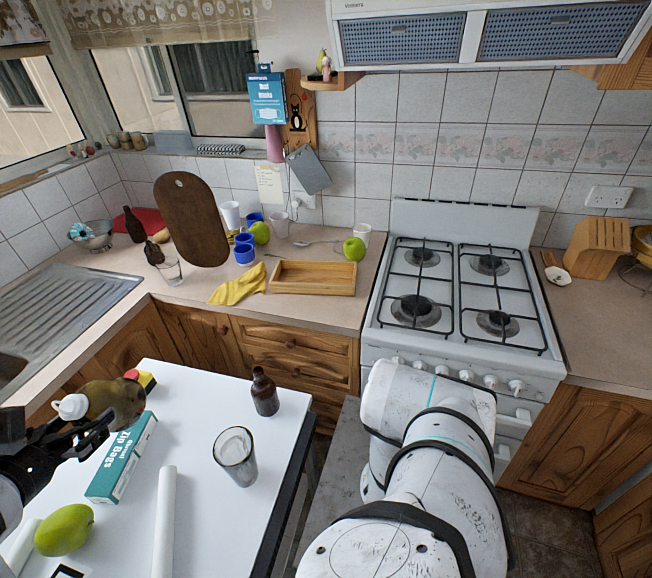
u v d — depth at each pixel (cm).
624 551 109.0
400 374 55.6
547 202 124.0
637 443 98.8
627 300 108.5
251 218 158.6
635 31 59.5
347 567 19.3
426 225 136.0
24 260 140.2
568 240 130.1
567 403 97.4
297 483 82.5
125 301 122.6
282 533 75.5
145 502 78.1
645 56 71.1
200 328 134.3
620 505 112.1
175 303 125.6
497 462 117.9
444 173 128.5
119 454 82.4
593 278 117.0
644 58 71.2
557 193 121.2
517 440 108.0
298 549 71.9
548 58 67.1
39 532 67.5
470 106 112.9
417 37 69.1
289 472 81.8
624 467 107.4
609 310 105.5
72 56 156.4
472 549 24.0
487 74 106.3
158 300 127.7
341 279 123.9
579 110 105.0
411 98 116.5
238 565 68.1
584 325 101.2
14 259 136.7
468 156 122.4
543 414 103.2
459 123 117.0
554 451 112.5
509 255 128.7
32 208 140.3
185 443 88.7
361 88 119.2
